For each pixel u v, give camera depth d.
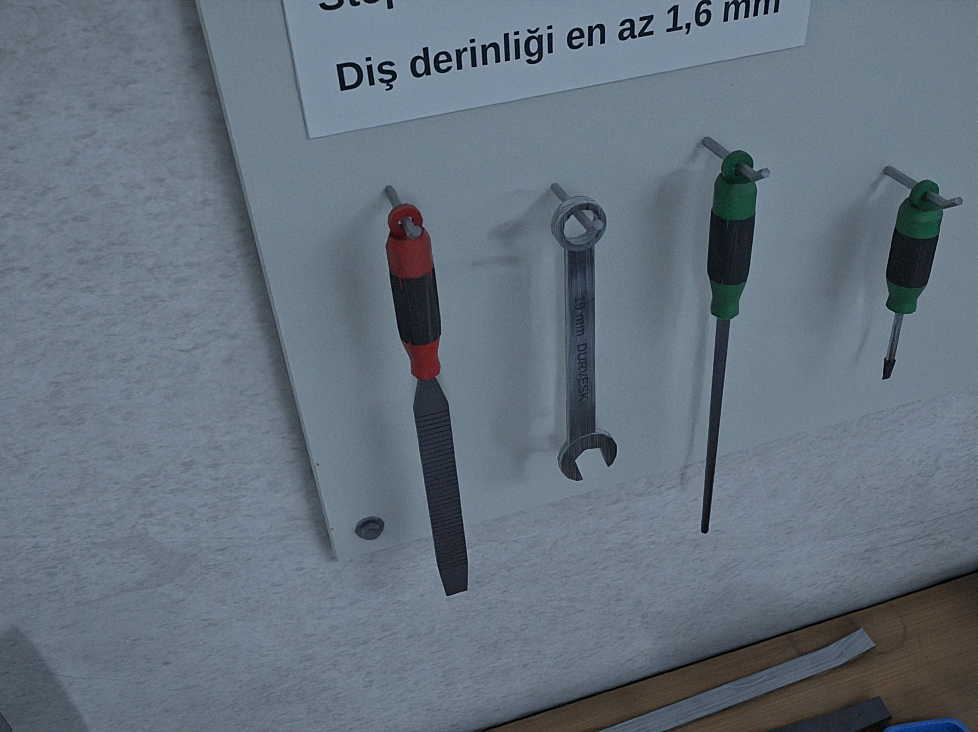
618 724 0.930
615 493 0.794
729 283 0.594
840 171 0.639
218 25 0.466
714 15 0.541
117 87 0.484
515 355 0.649
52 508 0.629
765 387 0.746
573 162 0.572
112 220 0.525
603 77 0.543
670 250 0.635
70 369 0.572
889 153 0.642
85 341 0.564
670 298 0.661
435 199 0.559
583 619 0.889
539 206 0.584
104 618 0.703
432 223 0.568
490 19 0.503
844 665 0.970
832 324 0.726
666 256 0.637
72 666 0.723
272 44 0.479
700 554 0.883
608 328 0.660
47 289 0.537
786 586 0.962
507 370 0.655
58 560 0.657
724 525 0.867
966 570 1.055
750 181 0.559
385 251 0.570
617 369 0.686
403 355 0.621
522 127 0.548
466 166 0.552
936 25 0.592
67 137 0.491
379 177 0.540
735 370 0.724
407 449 0.671
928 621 1.004
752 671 0.972
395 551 0.755
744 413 0.758
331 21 0.479
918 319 0.753
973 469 0.937
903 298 0.655
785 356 0.732
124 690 0.757
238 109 0.493
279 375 0.620
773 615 0.988
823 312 0.716
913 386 0.802
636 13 0.526
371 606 0.786
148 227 0.534
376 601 0.784
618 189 0.594
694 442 0.760
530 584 0.833
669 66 0.551
